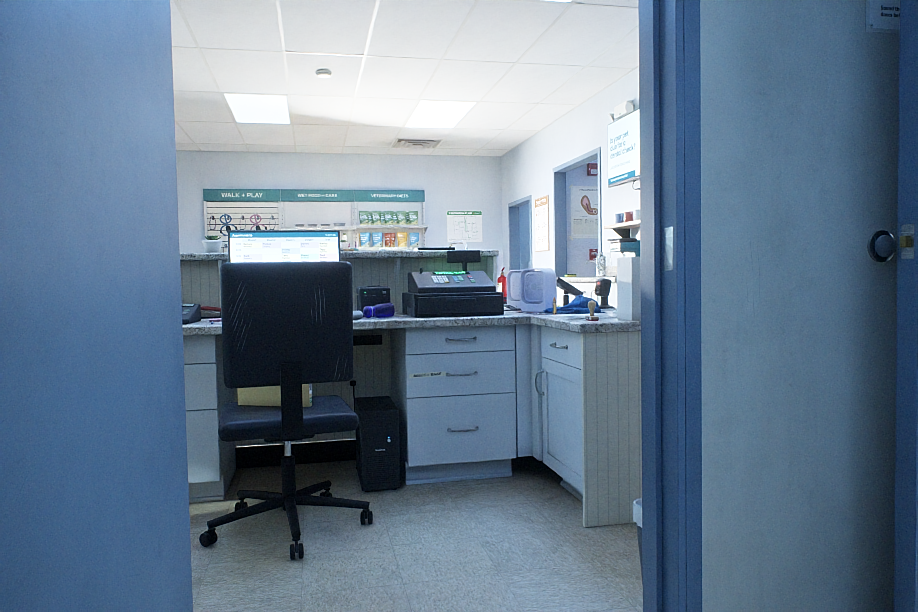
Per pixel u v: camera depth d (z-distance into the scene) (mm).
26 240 631
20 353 617
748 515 1314
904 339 1156
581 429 2582
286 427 2300
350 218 9398
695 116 1244
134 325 874
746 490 1311
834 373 1341
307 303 2283
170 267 1011
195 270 3364
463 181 9740
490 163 9812
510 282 3801
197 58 5279
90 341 753
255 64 5452
